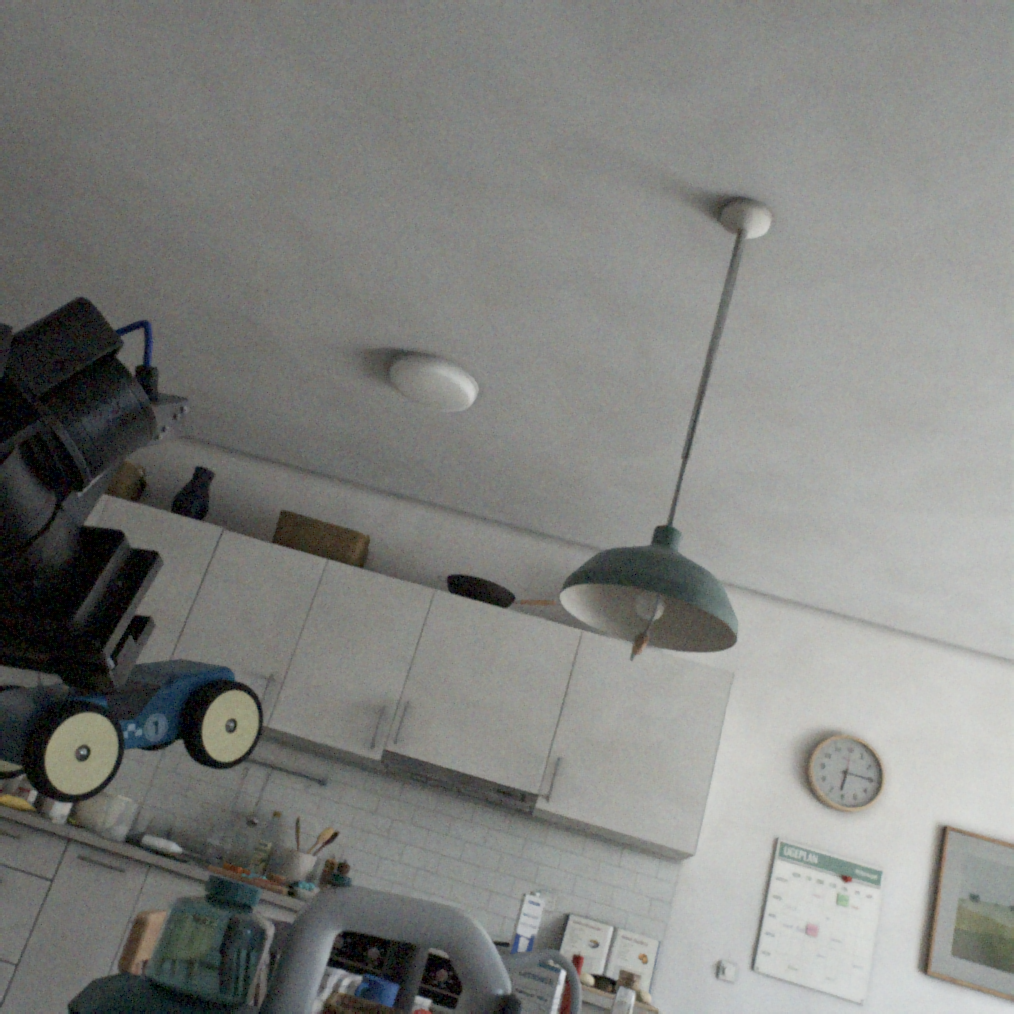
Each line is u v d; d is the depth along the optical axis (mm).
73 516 550
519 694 4043
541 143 2363
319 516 4661
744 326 2778
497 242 2751
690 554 4344
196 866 3738
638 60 2069
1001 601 3894
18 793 3947
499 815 4199
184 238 3187
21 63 2635
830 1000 3961
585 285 2814
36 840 3623
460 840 4166
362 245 2945
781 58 1968
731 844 4161
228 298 3457
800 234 2393
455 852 4150
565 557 4586
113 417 508
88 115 2755
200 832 4183
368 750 3972
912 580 3949
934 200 2183
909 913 4067
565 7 2003
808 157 2174
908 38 1853
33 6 2429
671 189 2379
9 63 2649
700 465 3584
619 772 3937
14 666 547
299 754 4288
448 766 3949
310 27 2240
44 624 516
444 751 3969
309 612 4163
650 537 4299
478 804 4214
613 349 3067
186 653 4108
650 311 2838
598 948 3955
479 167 2498
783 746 4294
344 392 3865
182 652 4109
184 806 4218
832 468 3341
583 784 3923
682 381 3120
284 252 3097
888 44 1876
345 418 4080
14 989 3458
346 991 3393
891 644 4441
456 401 3544
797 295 2596
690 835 3856
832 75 1971
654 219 2489
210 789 4241
